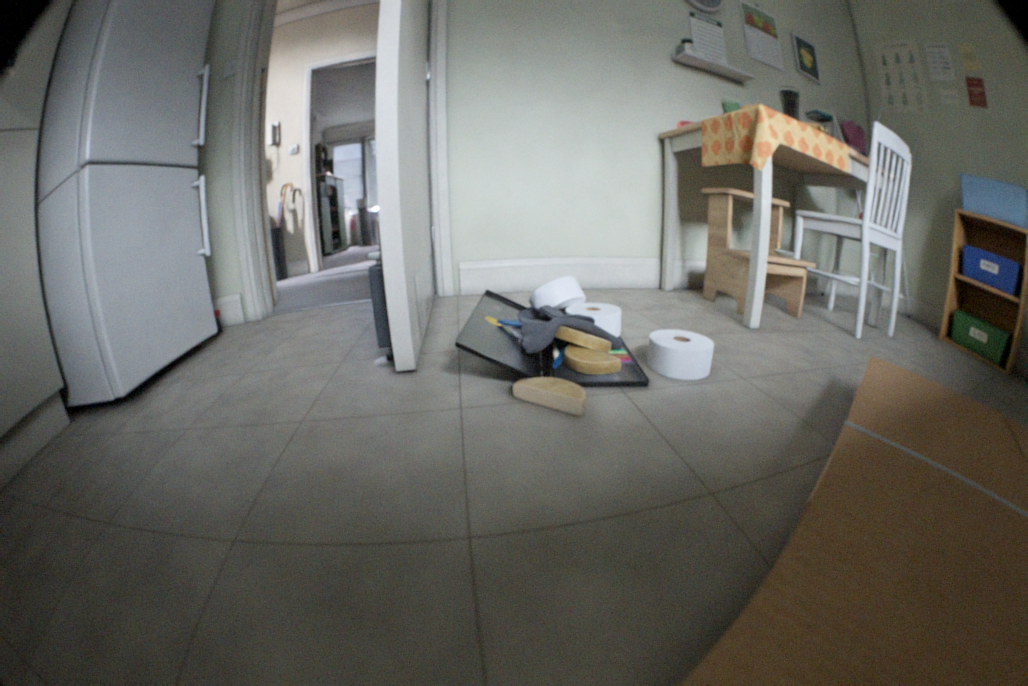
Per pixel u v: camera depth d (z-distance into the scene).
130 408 0.653
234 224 1.255
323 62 2.230
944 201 1.072
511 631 0.285
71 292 0.467
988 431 0.281
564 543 0.382
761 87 1.340
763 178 0.906
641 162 1.470
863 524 0.222
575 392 0.644
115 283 0.577
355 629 0.274
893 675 0.098
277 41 1.998
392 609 0.300
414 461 0.522
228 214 1.229
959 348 1.032
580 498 0.448
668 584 0.320
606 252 1.622
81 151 0.329
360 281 2.195
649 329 1.084
